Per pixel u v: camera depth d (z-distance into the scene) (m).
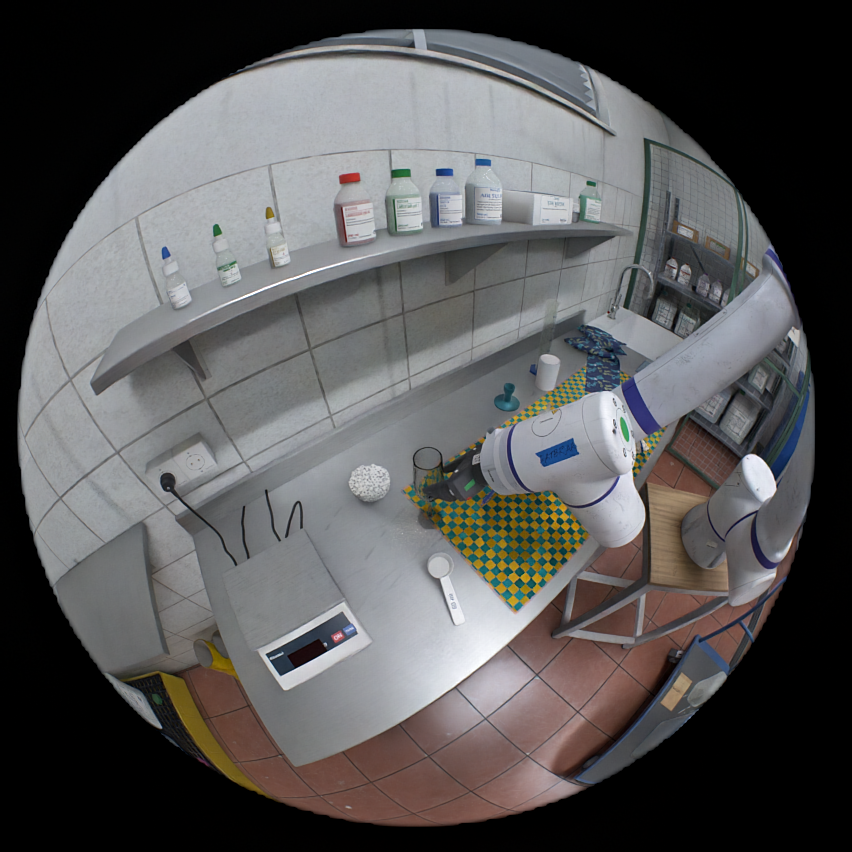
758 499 0.366
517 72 0.455
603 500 0.341
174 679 0.839
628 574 1.284
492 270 0.839
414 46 0.298
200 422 0.564
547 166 0.700
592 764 0.492
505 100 0.481
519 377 1.061
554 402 0.955
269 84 0.238
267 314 0.543
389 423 0.910
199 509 0.642
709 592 0.494
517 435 0.380
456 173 0.581
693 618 0.617
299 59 0.208
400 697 0.420
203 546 0.643
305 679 0.422
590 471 0.306
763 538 0.274
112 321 0.340
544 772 0.618
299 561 0.553
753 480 0.393
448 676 0.446
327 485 0.777
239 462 0.681
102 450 0.422
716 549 0.496
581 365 1.106
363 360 0.755
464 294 0.830
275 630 0.450
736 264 0.846
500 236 0.501
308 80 0.272
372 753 0.791
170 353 0.452
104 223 0.224
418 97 0.402
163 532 0.616
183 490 0.609
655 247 1.602
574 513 0.386
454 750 0.795
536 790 0.524
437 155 0.526
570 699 0.895
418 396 0.922
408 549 0.644
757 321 0.212
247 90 0.223
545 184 0.743
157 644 0.350
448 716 0.924
